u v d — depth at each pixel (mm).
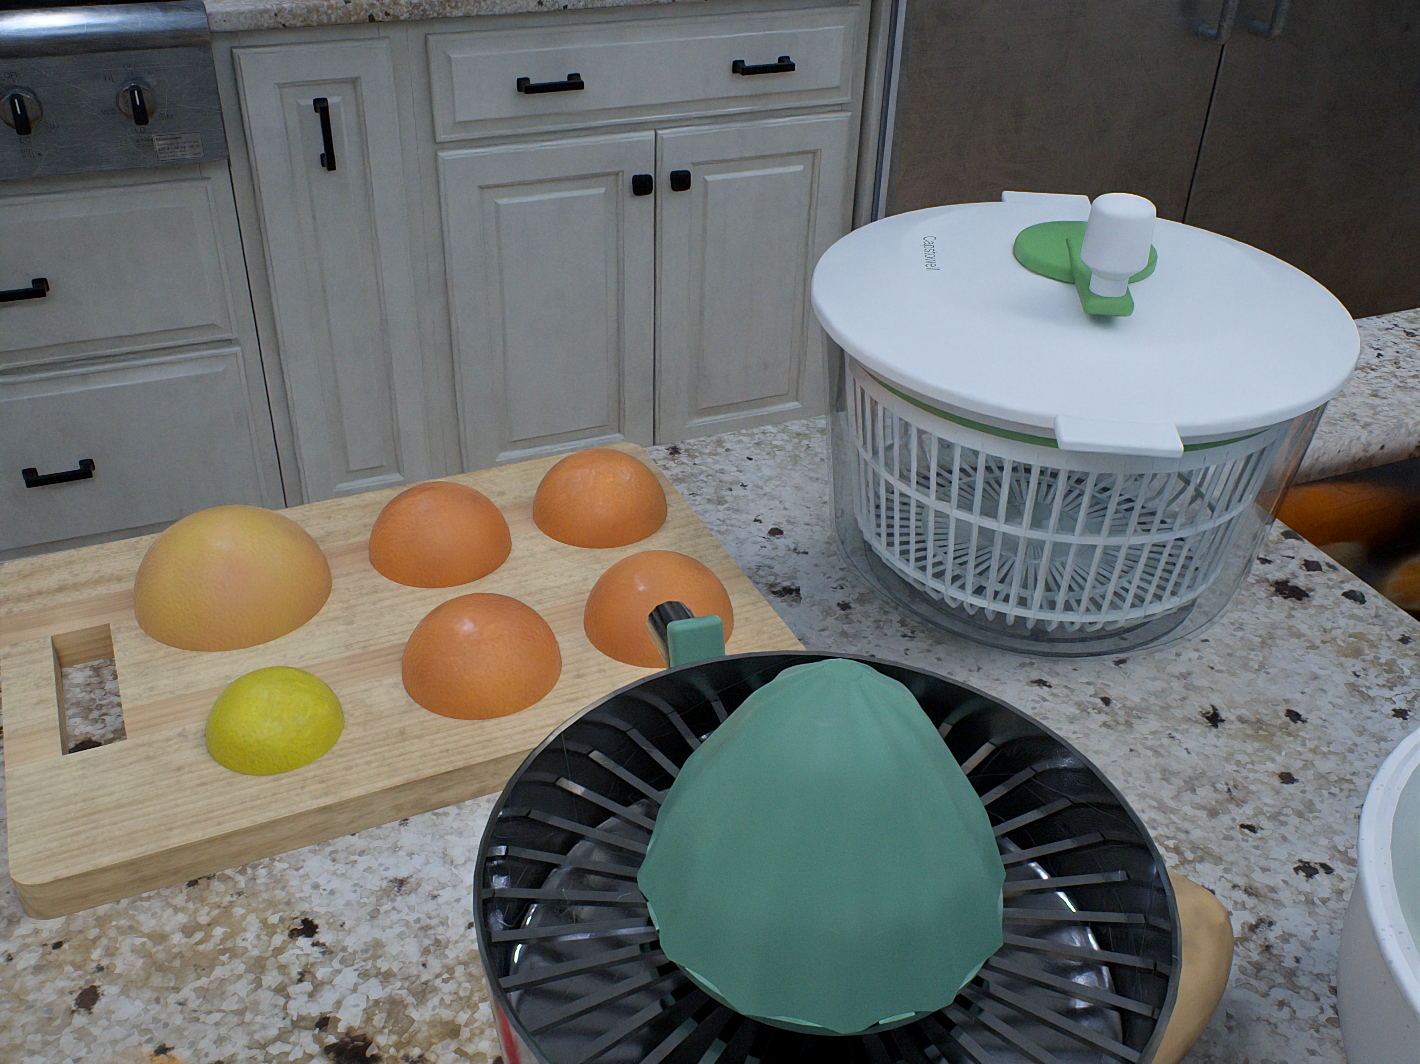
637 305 2244
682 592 650
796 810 276
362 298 2060
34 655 644
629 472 739
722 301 2304
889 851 278
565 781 353
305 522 743
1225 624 722
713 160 2162
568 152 2064
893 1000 283
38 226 1835
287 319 2031
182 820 559
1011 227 711
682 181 2129
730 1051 318
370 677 637
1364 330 1036
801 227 2298
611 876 329
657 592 648
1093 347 603
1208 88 2377
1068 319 621
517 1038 277
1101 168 2378
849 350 638
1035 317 623
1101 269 596
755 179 2209
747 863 282
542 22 1971
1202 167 2464
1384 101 2548
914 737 282
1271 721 659
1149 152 2400
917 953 282
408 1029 502
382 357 2132
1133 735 647
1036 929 350
